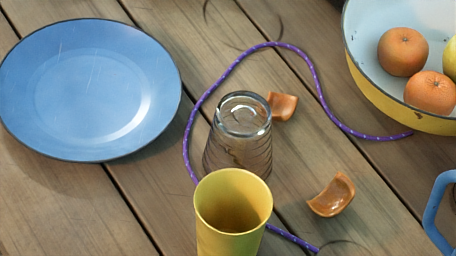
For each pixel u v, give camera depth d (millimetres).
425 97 1181
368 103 1231
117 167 1146
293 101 1211
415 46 1226
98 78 1220
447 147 1198
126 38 1248
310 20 1310
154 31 1278
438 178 974
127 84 1218
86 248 1079
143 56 1237
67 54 1238
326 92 1237
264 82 1240
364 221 1126
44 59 1227
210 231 997
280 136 1190
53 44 1237
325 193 1138
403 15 1294
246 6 1317
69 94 1202
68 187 1125
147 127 1169
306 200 1137
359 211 1133
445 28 1298
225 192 1057
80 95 1202
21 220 1094
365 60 1249
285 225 1125
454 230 1127
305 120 1208
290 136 1191
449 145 1200
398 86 1247
